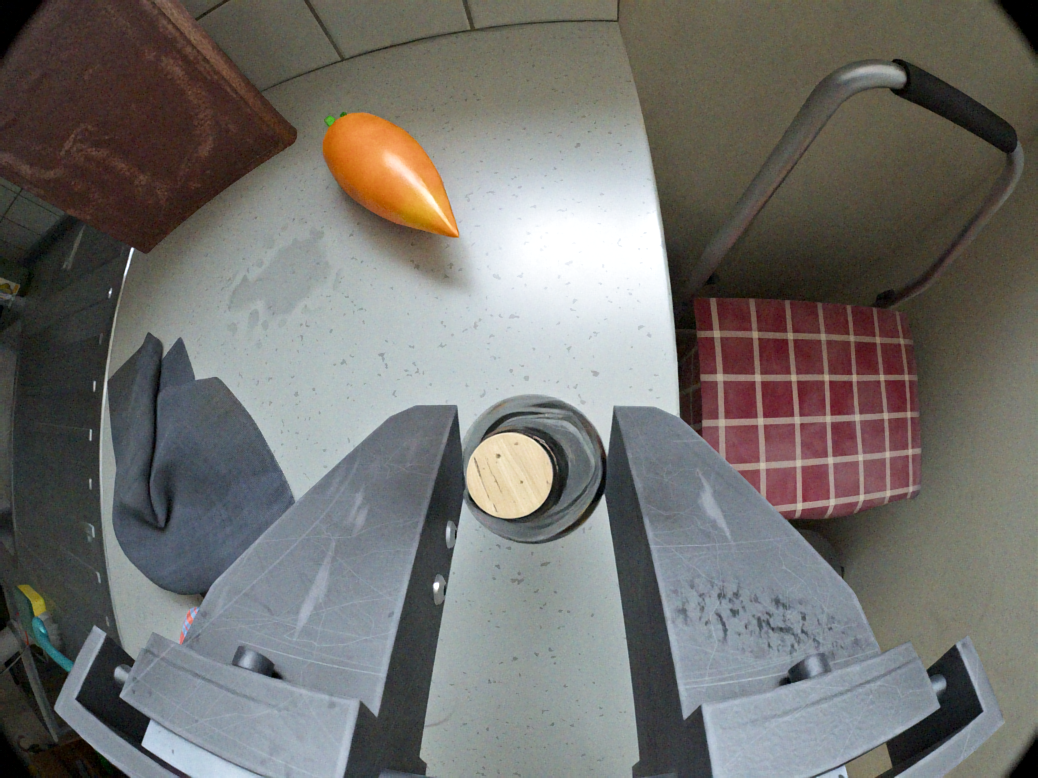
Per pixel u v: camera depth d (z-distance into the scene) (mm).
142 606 194
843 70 142
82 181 136
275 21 175
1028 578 168
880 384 375
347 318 195
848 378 384
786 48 198
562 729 156
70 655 212
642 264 180
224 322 208
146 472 177
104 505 210
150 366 197
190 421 183
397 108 213
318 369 194
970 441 314
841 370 386
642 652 60
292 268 205
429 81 214
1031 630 136
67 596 219
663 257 180
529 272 186
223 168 208
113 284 246
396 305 192
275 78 231
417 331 189
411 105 212
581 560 167
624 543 81
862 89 142
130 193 174
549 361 180
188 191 207
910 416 362
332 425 189
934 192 293
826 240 478
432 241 195
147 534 176
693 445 85
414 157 161
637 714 56
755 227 482
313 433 190
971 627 241
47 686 767
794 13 162
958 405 342
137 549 166
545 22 211
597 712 155
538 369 180
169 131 155
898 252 447
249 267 210
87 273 260
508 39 212
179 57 115
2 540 272
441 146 203
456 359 185
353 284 197
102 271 254
